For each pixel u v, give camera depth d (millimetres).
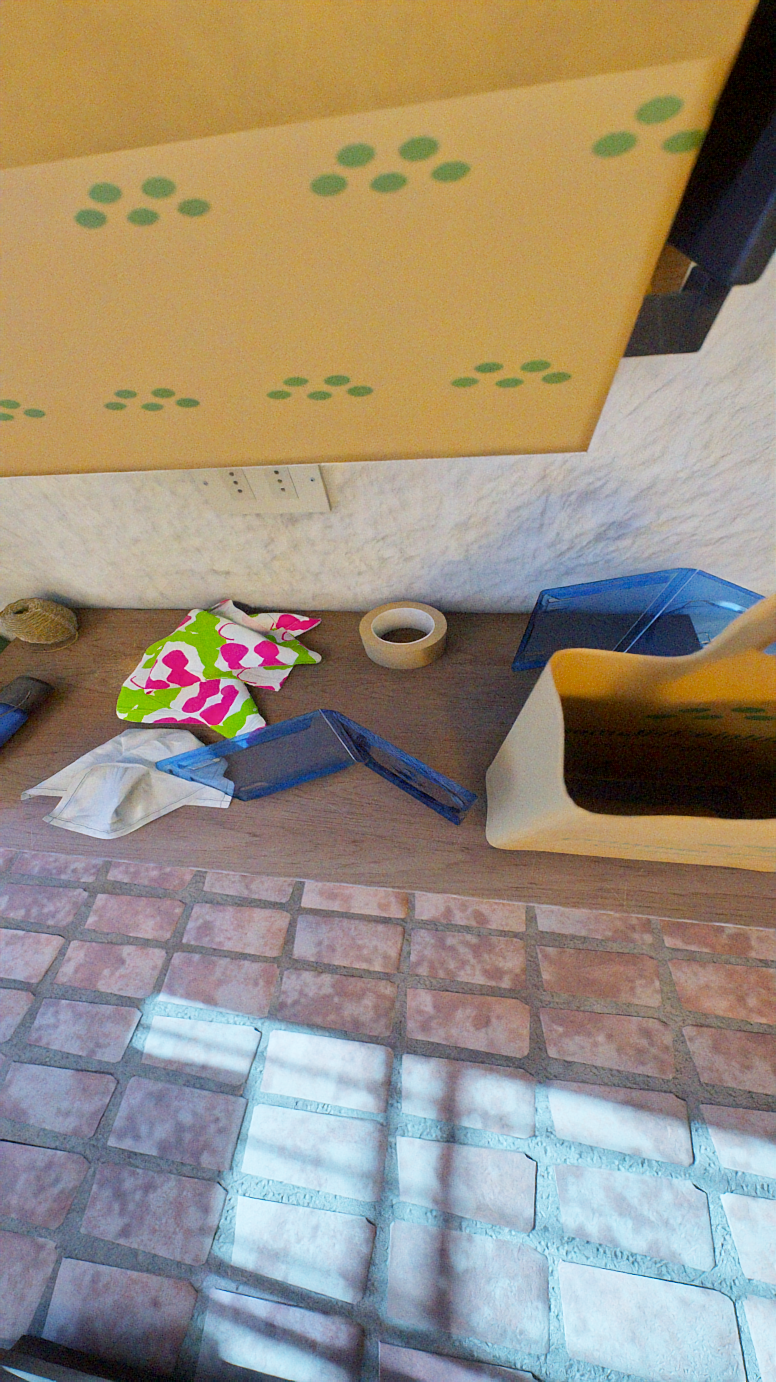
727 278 160
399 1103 876
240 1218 801
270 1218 797
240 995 1012
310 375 217
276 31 127
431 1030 941
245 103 140
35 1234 813
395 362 208
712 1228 744
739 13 118
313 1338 712
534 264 170
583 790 425
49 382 233
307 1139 855
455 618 589
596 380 207
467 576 532
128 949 1094
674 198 151
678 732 299
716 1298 699
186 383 226
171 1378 700
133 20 128
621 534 446
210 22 127
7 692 522
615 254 165
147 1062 952
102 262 182
